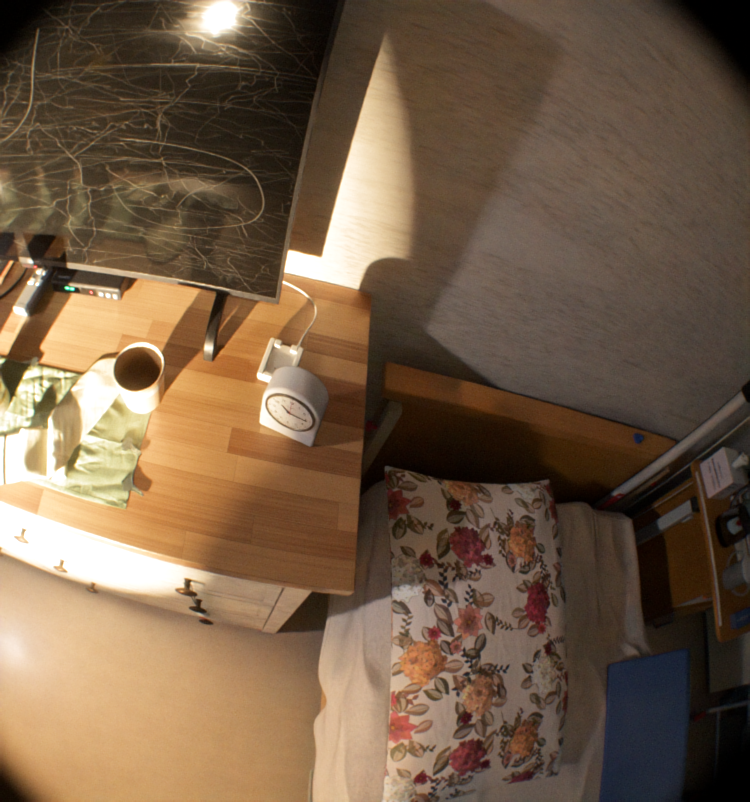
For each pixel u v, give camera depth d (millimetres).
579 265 804
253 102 458
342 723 807
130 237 624
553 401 1185
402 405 1020
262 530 631
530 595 814
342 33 494
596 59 465
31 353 639
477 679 721
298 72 427
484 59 508
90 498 569
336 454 723
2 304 660
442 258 834
